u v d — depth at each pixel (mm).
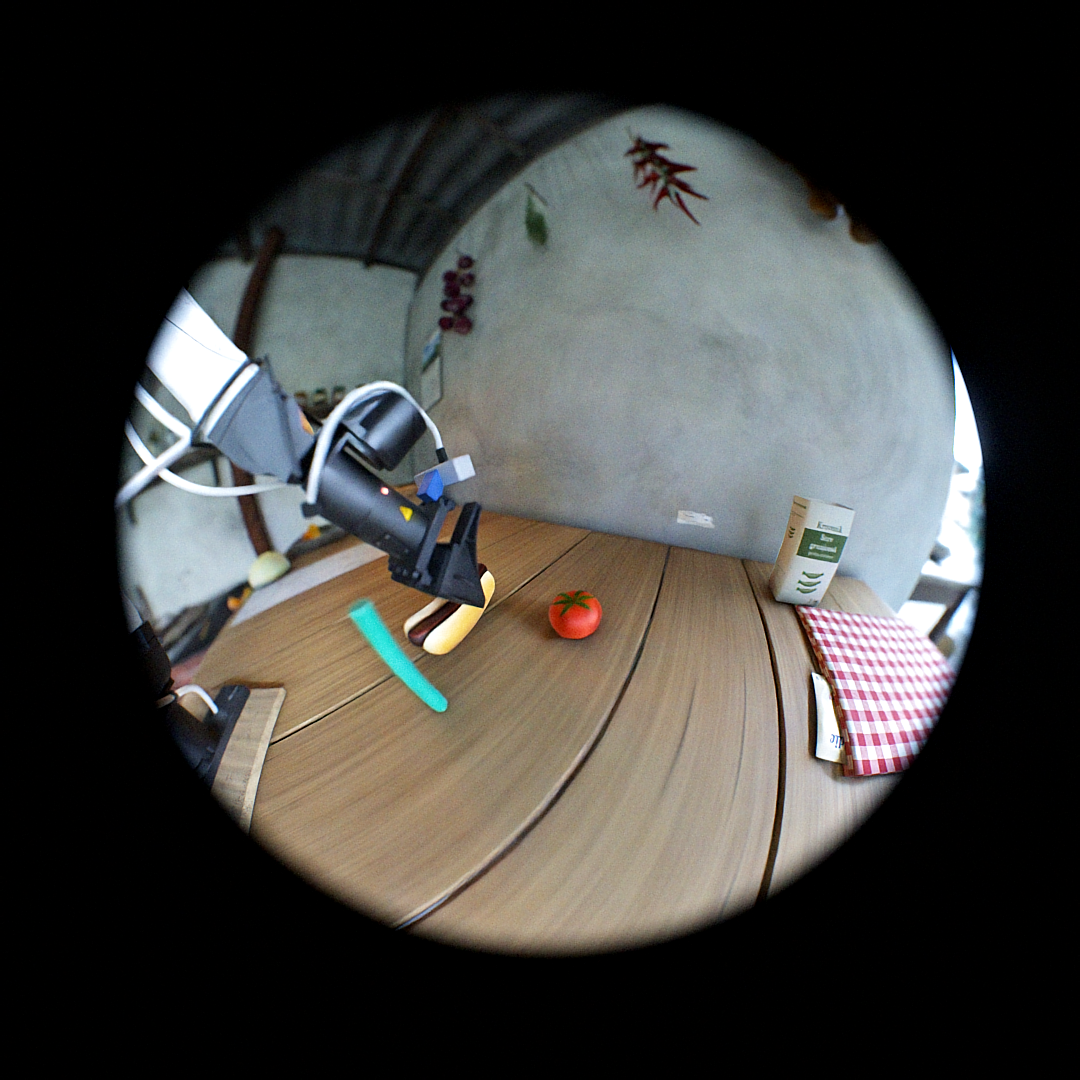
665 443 334
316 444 71
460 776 61
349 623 185
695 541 352
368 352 732
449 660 164
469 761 73
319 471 72
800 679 61
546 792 56
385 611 223
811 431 141
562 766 74
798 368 116
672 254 136
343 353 597
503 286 378
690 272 144
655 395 311
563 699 128
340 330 501
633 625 198
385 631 81
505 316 426
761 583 202
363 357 721
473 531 190
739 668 109
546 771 71
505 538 477
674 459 334
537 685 142
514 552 400
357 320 555
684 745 69
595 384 374
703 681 113
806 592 123
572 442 460
